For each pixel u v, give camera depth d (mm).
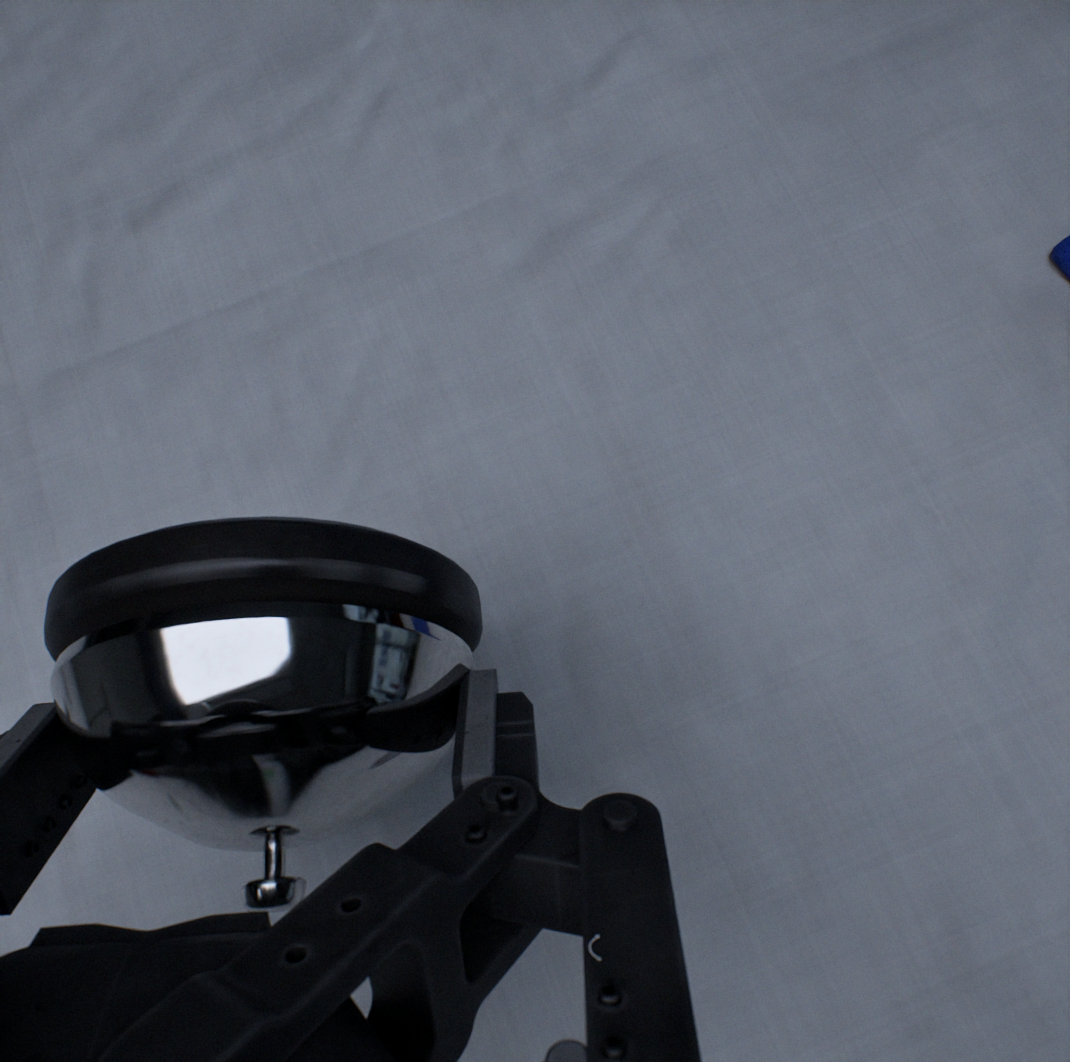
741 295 337
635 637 306
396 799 171
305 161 368
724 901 282
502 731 159
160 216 366
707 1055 272
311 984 99
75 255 365
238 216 364
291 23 387
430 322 344
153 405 344
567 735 300
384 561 153
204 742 140
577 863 127
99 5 398
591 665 305
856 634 301
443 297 346
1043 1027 267
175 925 117
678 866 286
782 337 331
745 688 299
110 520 333
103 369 350
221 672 139
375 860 116
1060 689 291
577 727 300
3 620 326
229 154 372
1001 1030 267
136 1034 91
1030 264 331
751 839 287
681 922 282
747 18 369
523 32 376
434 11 383
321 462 332
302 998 97
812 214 343
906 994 272
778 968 276
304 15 388
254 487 332
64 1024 103
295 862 296
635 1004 99
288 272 355
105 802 306
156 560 143
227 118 377
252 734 141
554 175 357
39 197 374
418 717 156
